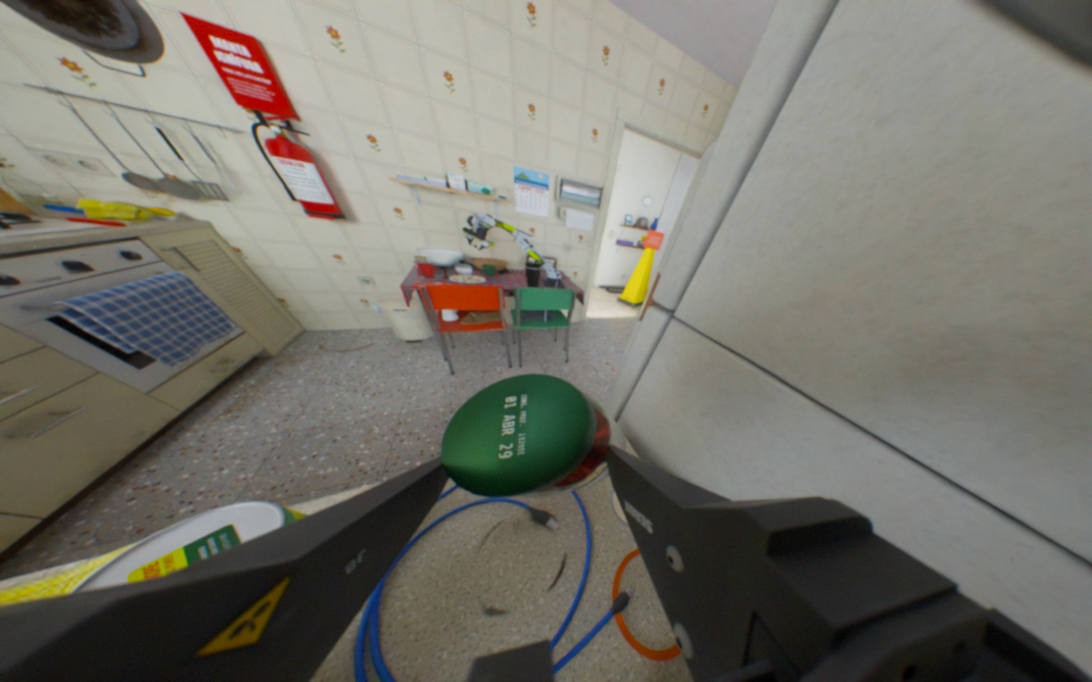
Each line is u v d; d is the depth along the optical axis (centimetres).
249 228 126.7
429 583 23.3
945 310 12.8
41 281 71.6
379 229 147.1
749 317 22.5
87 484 73.2
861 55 14.0
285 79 100.7
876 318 15.2
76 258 78.5
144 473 84.6
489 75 120.4
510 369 172.5
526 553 26.5
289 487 88.2
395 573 23.5
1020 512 11.8
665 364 34.6
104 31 80.4
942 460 13.7
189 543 13.3
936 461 13.9
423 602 22.1
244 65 93.5
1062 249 10.0
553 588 24.4
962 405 12.8
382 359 158.7
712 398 27.9
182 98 95.4
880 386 15.5
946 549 14.1
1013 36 10.3
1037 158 10.2
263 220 126.6
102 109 88.0
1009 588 12.4
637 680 20.4
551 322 169.0
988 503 13.0
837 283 16.6
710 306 26.2
